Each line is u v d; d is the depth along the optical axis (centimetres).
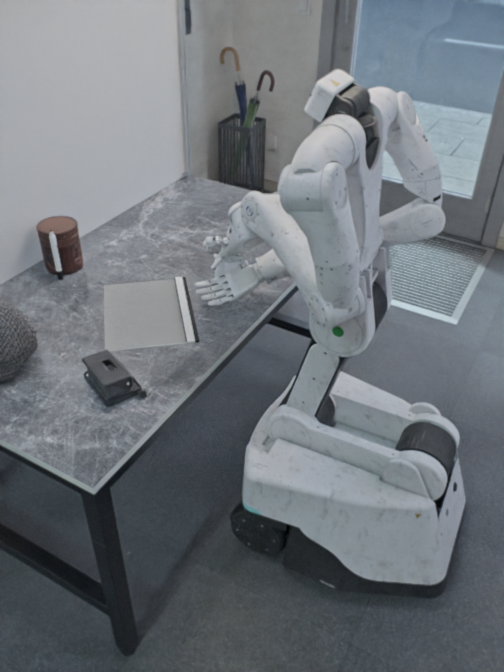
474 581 184.3
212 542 193.1
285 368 261.0
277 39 349.2
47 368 147.8
